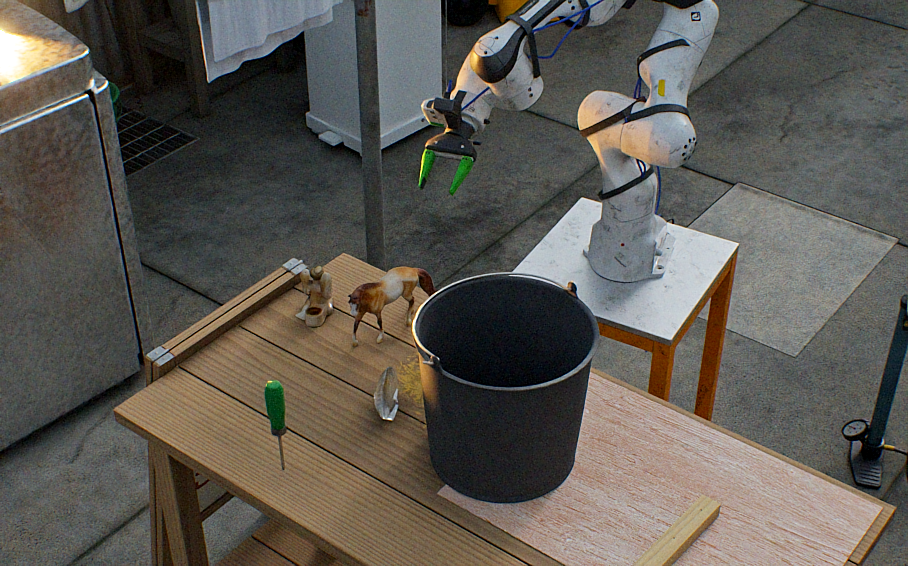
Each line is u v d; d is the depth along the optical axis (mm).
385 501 2125
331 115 4498
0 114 2876
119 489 3203
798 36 5268
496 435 2011
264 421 2282
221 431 2261
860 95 4858
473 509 2107
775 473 2172
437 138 2558
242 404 2318
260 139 4599
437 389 2019
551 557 2026
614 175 2632
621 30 5317
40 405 3295
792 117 4722
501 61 2455
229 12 2236
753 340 3677
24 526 3104
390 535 2064
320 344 2456
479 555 2030
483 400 1969
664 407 2306
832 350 3638
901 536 3074
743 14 5440
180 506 2423
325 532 2070
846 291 3862
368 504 2119
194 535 2493
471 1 5303
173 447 2232
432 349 2162
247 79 4977
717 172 4413
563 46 5198
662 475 2169
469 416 2002
